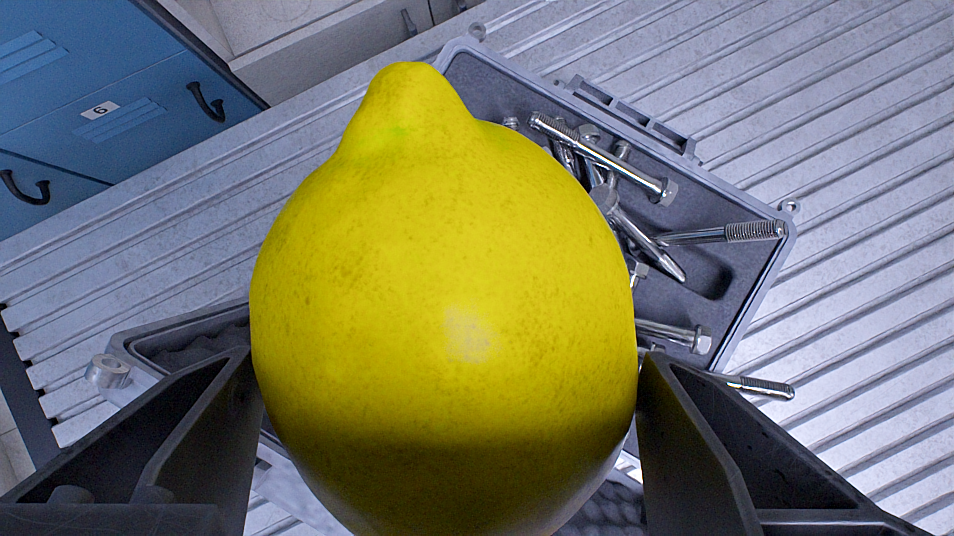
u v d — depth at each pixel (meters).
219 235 0.626
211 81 0.961
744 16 0.613
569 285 0.099
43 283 0.625
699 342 0.468
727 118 0.620
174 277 0.613
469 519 0.104
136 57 0.825
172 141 1.088
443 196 0.095
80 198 1.140
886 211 0.599
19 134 0.873
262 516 0.597
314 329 0.095
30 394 0.613
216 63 0.954
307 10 0.920
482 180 0.099
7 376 0.615
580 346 0.100
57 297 0.615
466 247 0.093
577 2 0.618
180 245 0.615
